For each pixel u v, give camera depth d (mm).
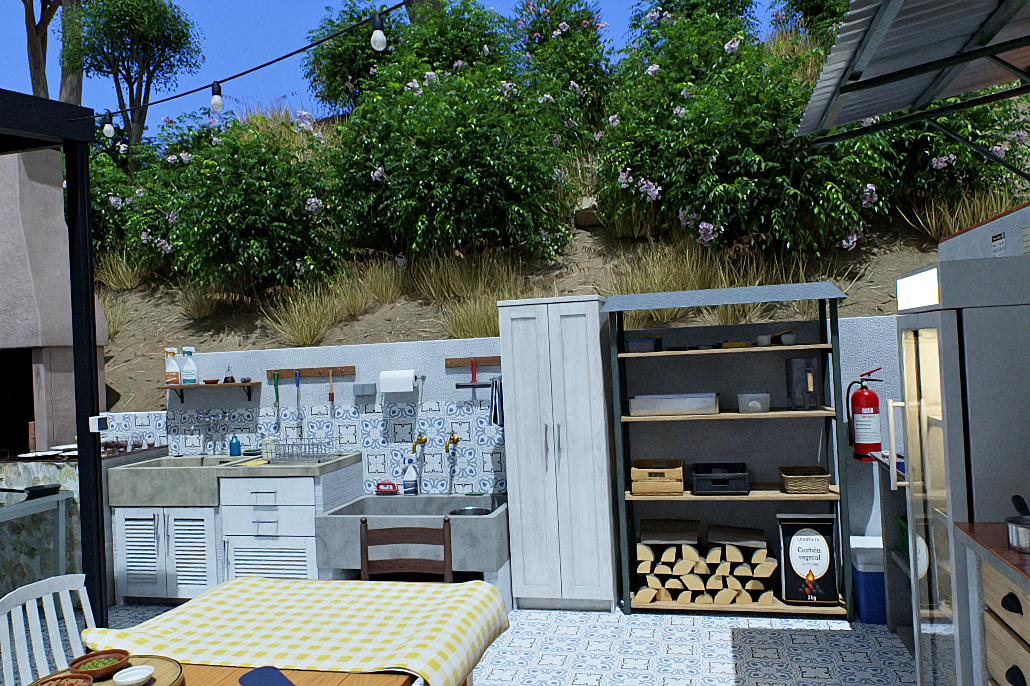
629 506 4735
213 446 5478
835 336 4087
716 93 6280
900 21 2120
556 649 3899
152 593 4911
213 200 6837
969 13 2154
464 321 6007
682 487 4299
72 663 1852
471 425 5022
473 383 4967
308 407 5301
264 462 4972
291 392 5336
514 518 4496
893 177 6144
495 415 4753
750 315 5478
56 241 5954
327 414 5267
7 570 4979
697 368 4685
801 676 3449
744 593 4269
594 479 4385
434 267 6845
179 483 4857
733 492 4224
